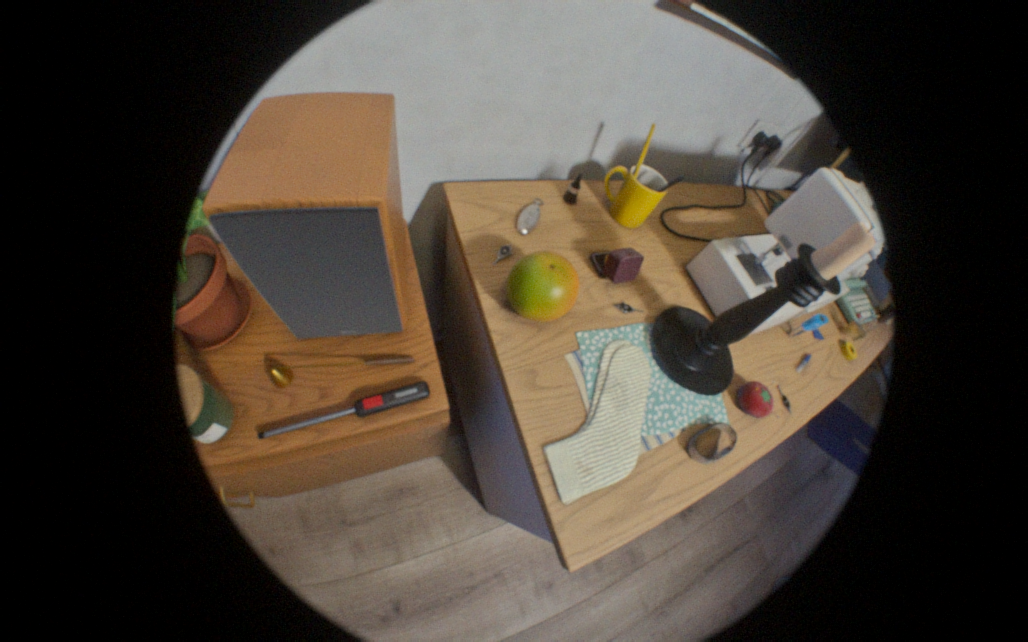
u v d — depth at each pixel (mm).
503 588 873
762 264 548
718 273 541
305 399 411
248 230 251
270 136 273
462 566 876
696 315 547
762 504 1217
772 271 549
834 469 1409
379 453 540
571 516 351
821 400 553
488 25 380
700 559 1050
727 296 533
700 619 937
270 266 297
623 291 540
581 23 411
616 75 507
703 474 418
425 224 676
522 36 407
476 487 995
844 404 1660
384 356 471
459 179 604
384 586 795
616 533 354
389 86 409
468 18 363
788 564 1103
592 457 383
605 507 366
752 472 1279
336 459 468
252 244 266
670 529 1081
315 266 315
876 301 806
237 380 393
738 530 1137
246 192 236
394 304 412
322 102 316
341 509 861
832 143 735
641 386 449
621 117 592
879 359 1553
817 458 1411
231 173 240
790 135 785
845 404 1663
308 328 416
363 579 789
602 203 643
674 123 644
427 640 749
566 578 928
